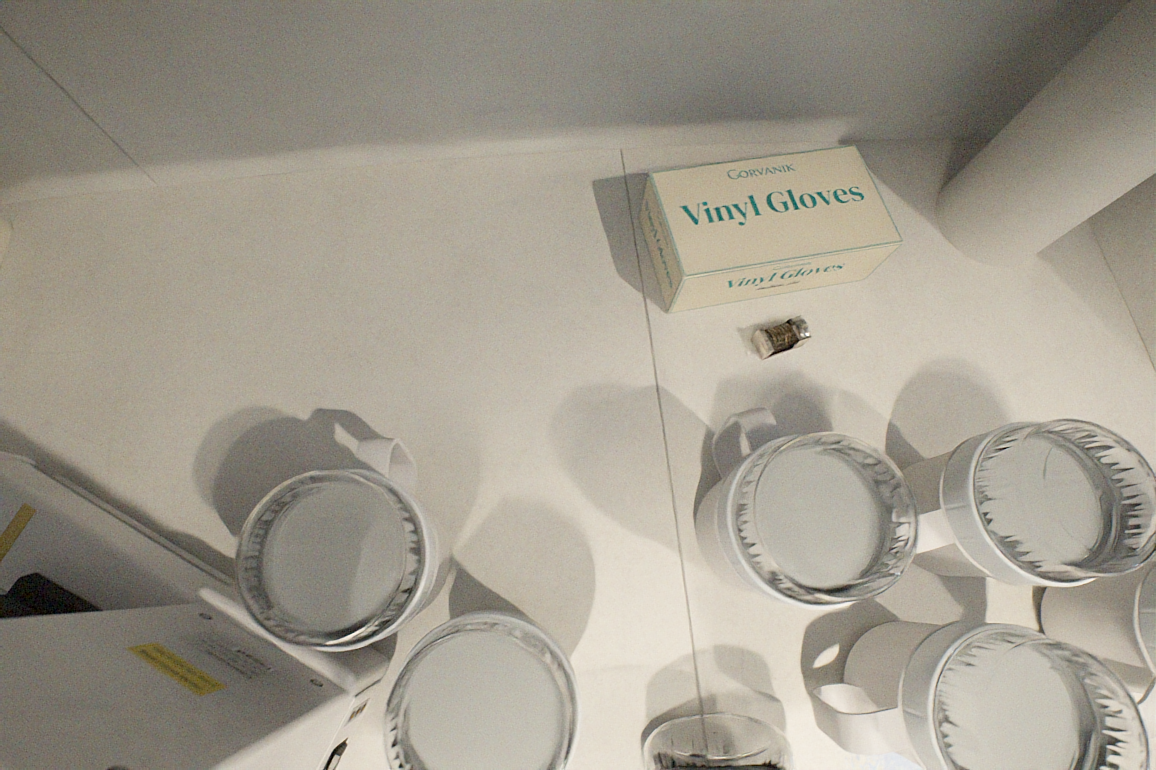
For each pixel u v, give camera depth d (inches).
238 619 13.04
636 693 15.57
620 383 18.57
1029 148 16.33
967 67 18.51
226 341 19.05
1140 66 12.91
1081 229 20.71
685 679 15.69
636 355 18.89
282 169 21.12
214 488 17.41
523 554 16.82
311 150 20.33
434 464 17.69
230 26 15.26
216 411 18.24
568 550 16.86
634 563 16.74
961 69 18.59
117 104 17.32
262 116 18.54
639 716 15.38
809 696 14.51
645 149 21.71
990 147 18.16
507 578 16.59
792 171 18.29
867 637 14.97
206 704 8.88
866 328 19.25
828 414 18.23
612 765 14.97
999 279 19.93
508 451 17.83
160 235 20.49
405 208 20.80
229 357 18.86
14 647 7.58
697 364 18.79
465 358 18.84
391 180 21.22
